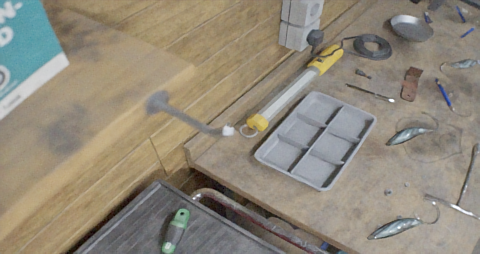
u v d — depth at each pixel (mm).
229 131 215
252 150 837
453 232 698
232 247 627
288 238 687
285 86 964
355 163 816
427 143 852
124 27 445
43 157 205
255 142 851
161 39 520
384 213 735
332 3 980
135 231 640
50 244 574
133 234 636
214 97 768
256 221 711
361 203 752
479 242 1500
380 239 697
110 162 601
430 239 691
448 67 1036
